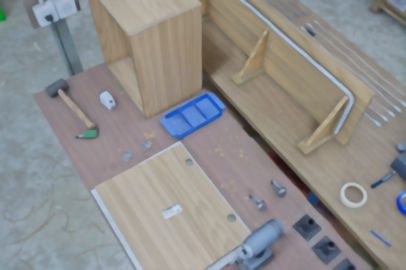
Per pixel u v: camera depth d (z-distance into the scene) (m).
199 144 1.718
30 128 2.717
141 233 1.443
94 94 1.864
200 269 1.384
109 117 1.792
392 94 1.913
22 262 2.213
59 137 1.730
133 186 1.553
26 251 2.249
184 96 1.829
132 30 1.384
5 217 2.360
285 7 2.255
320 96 1.704
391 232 1.530
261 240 1.216
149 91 1.650
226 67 1.996
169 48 1.534
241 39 2.022
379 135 1.780
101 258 2.236
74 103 1.796
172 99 1.789
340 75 1.535
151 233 1.446
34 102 2.841
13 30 3.255
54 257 2.234
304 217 1.537
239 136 1.744
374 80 1.960
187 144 1.717
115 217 1.470
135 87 1.868
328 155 1.719
